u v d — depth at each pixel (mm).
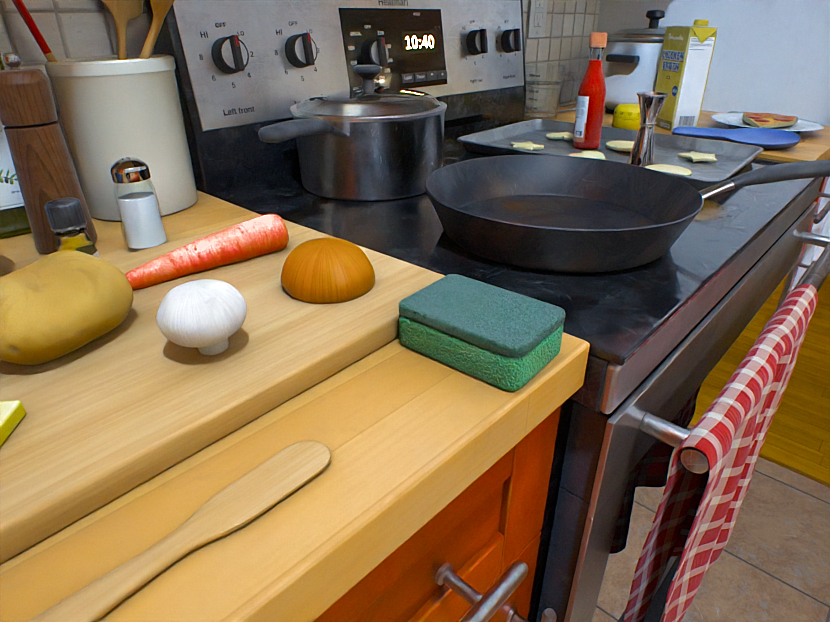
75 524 241
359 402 320
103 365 322
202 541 229
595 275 488
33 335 299
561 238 456
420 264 511
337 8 797
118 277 351
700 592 1192
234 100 713
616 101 1226
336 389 331
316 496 257
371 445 288
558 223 597
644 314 424
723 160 885
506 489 399
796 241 831
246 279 429
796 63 1195
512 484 395
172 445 268
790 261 852
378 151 652
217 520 238
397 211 651
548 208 644
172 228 588
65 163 505
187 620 203
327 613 272
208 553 229
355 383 337
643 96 791
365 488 261
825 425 1682
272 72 744
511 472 389
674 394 520
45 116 479
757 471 1515
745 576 1224
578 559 474
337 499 255
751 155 825
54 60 552
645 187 627
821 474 1498
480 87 1060
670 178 599
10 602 207
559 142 1007
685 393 558
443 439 292
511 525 421
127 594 208
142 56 554
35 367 320
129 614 204
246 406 297
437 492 285
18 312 298
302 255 394
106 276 341
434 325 345
